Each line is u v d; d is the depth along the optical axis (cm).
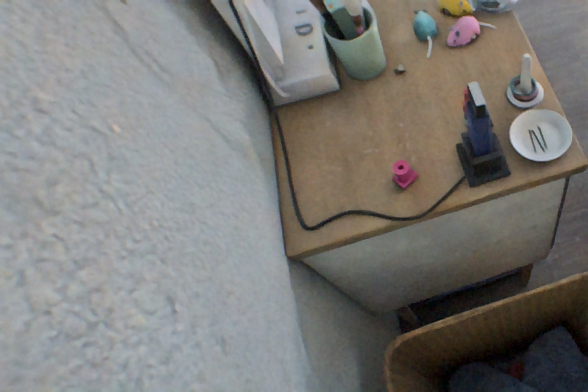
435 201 66.5
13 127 27.2
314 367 61.2
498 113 73.8
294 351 56.5
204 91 53.6
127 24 42.1
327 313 73.0
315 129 72.6
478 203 68.3
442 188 67.4
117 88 37.9
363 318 94.3
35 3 31.9
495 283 138.0
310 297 67.7
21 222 25.9
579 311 101.7
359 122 73.2
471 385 99.1
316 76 72.1
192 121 48.7
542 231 92.1
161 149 41.5
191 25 55.5
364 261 75.3
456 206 66.7
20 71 28.9
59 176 29.4
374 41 72.0
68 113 31.8
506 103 74.8
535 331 113.3
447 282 100.5
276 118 60.4
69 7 35.1
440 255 84.6
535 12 192.6
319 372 62.4
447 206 66.1
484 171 66.4
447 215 70.6
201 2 60.6
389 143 71.3
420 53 80.1
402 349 80.4
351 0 62.1
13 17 29.6
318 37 75.9
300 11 78.5
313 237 64.0
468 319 79.7
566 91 172.6
